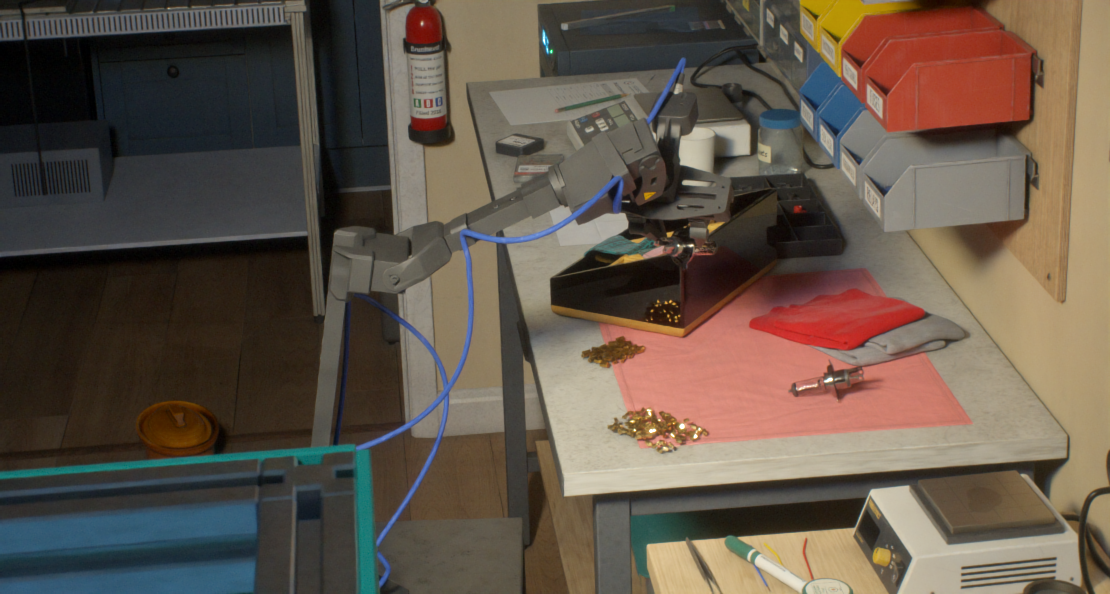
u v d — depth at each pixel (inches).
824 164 131.45
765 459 93.04
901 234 119.05
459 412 182.11
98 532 33.10
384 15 172.47
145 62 236.83
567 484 92.54
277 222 209.17
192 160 229.52
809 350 103.95
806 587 84.47
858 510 137.05
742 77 150.85
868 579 87.56
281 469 34.16
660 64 154.46
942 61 93.20
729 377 101.25
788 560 89.31
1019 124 97.06
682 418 97.09
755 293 111.36
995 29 97.90
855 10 106.03
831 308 105.96
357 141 242.12
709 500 94.99
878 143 99.26
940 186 95.25
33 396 194.53
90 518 33.01
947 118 94.17
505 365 157.35
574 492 92.70
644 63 154.32
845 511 140.93
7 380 198.29
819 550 90.03
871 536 88.34
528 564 160.72
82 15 195.04
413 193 175.15
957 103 93.98
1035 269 96.08
